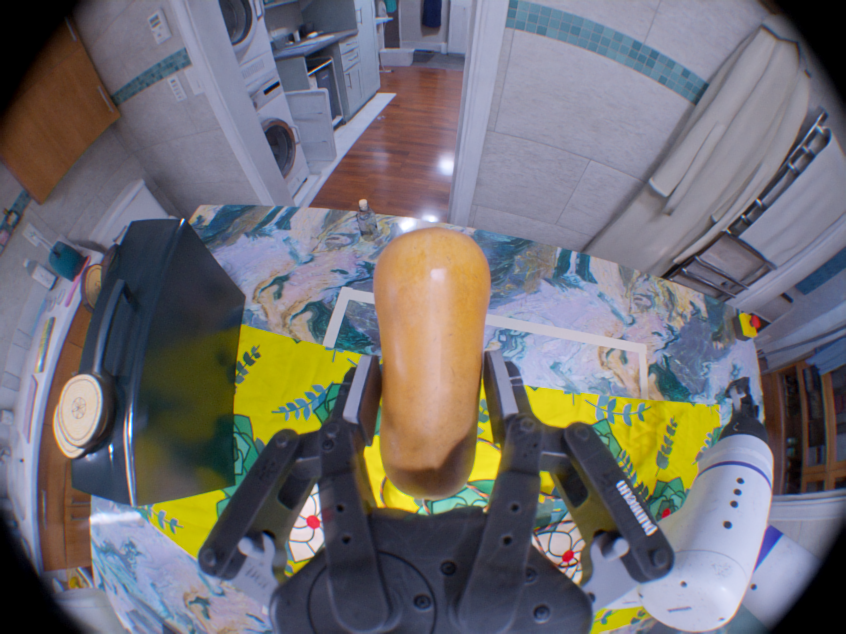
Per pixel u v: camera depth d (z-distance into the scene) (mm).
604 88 434
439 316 107
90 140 451
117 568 187
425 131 2205
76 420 114
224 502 335
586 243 935
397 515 62
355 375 110
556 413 425
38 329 399
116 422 159
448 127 2253
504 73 491
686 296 540
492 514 55
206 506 325
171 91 536
